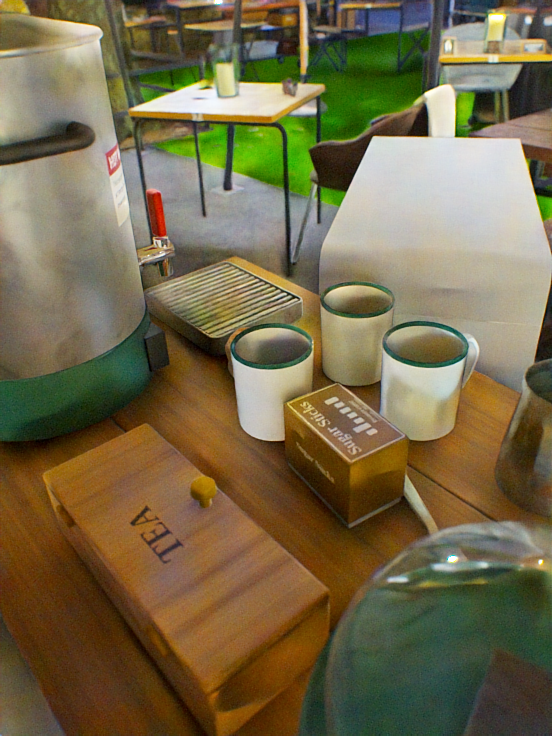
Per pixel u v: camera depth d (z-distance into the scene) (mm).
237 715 394
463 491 568
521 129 2143
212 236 3486
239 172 4493
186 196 4089
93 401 640
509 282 1008
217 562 431
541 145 1967
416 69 7850
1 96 476
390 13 14472
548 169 2017
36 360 591
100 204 576
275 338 656
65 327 589
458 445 621
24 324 569
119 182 607
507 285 1010
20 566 521
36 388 604
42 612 483
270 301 838
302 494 575
